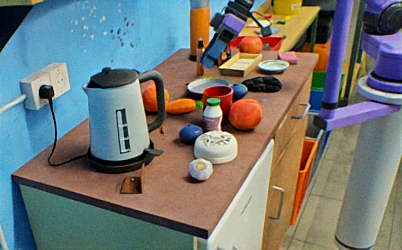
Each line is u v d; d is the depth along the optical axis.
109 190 0.954
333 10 2.919
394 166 1.062
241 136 1.063
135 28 1.447
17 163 1.110
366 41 1.054
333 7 3.223
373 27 1.026
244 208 1.025
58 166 1.088
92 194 0.951
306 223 2.033
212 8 1.974
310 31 2.883
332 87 0.899
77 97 1.263
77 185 0.994
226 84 1.324
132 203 0.897
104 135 0.977
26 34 1.033
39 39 1.074
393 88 0.947
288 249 1.910
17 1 0.791
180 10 1.701
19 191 1.142
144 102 1.241
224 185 0.899
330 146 2.565
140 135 0.986
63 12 1.126
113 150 0.987
